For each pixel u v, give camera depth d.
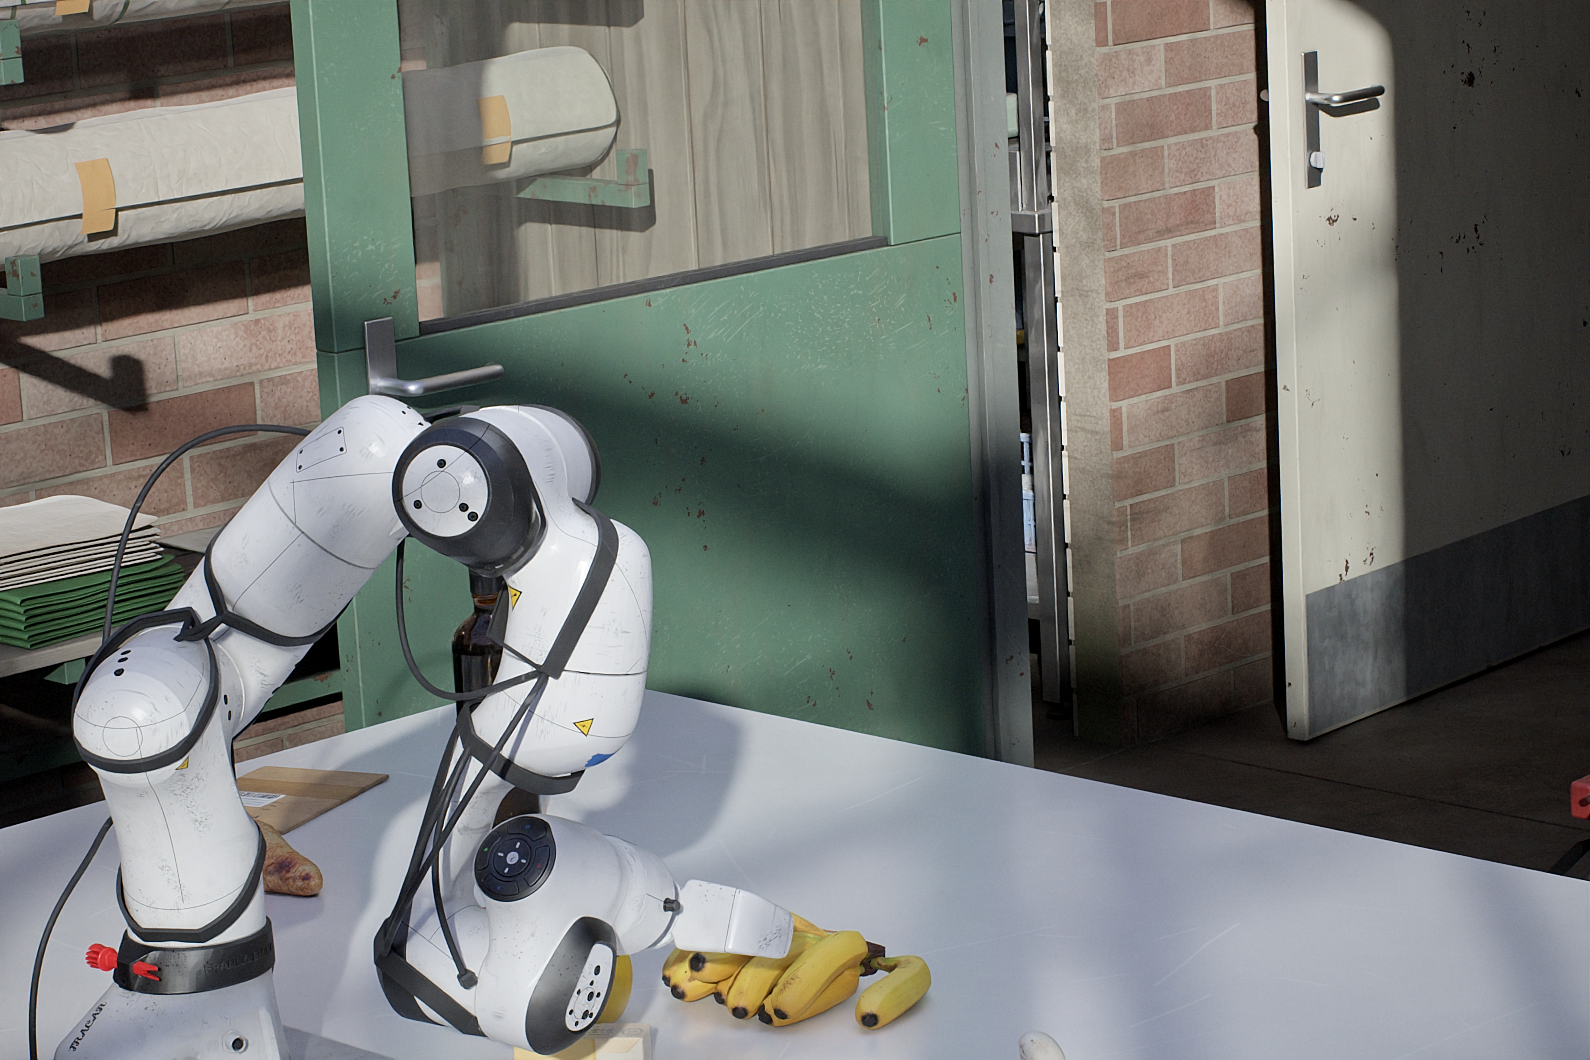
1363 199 7.195
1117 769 7.180
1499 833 6.714
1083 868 4.074
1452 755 7.159
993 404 5.631
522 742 3.314
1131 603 7.269
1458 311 7.446
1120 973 3.767
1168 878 4.029
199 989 3.442
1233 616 7.462
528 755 3.316
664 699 4.765
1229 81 7.281
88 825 4.385
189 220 5.455
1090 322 7.174
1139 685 7.307
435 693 3.381
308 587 3.363
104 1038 3.434
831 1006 3.699
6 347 5.630
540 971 3.331
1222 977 3.742
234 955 3.454
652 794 4.396
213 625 3.383
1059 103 7.128
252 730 5.994
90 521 5.332
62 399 5.703
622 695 3.309
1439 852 4.065
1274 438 7.479
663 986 3.795
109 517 5.349
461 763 3.333
